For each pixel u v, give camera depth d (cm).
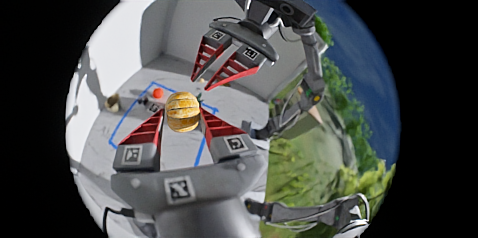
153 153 6.0
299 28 11.0
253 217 36.6
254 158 8.0
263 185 49.1
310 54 16.2
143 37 29.7
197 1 27.5
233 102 67.7
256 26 10.0
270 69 65.0
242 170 6.8
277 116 48.8
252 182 6.3
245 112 68.3
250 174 6.7
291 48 47.5
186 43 55.9
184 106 10.8
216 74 12.2
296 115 39.1
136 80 41.4
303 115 154.0
